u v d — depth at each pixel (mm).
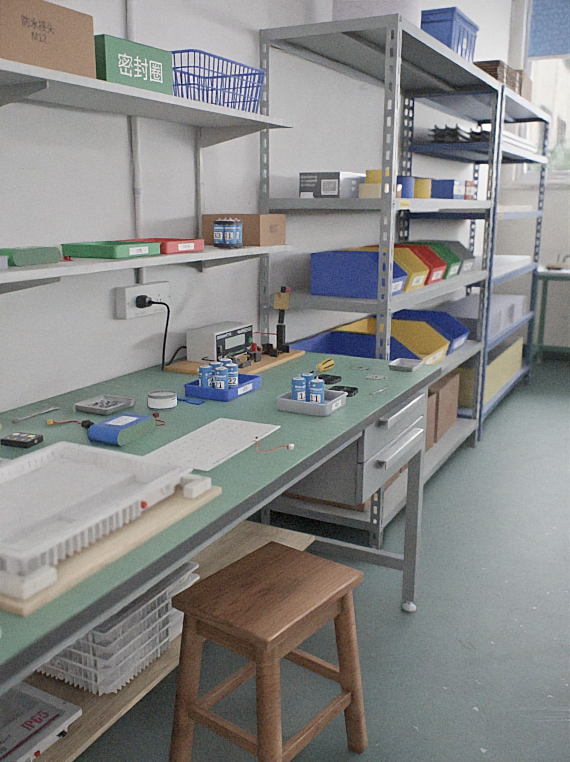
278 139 2691
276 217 2225
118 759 1708
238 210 2503
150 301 2012
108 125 1899
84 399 1797
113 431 1446
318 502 2812
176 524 1099
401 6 2561
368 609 2343
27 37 1329
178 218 2209
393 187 2602
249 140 2515
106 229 1936
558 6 5492
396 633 2213
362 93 3322
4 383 1692
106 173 1912
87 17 1453
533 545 2787
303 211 2935
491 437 4077
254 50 2479
